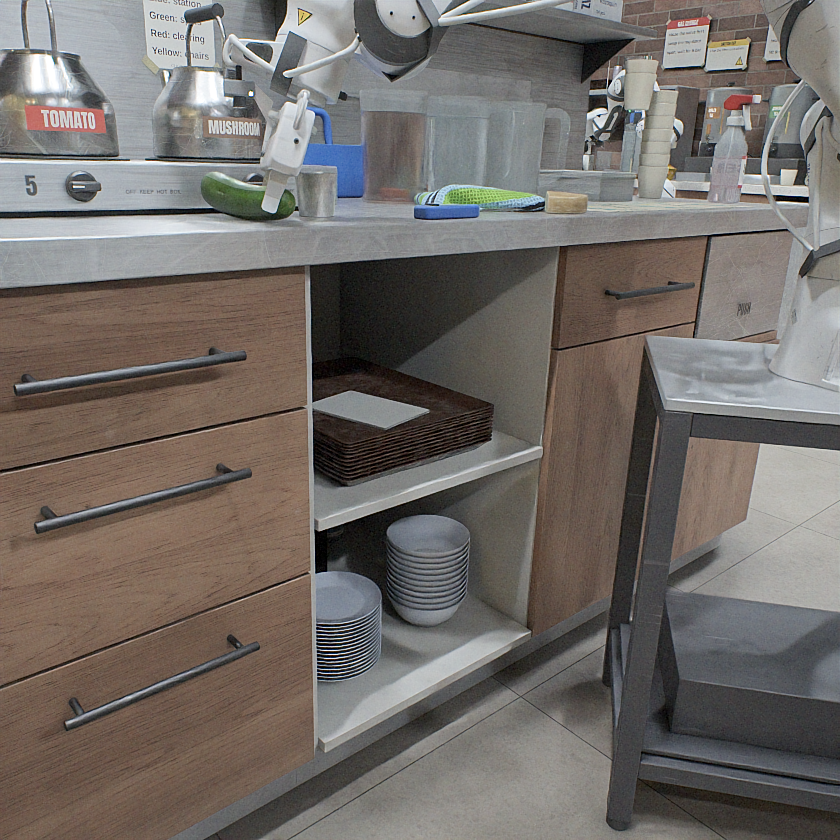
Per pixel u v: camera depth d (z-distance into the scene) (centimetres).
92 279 75.8
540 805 123.5
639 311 143.5
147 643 93.2
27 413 77.0
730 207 159.2
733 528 220.1
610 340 140.0
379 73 92.5
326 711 125.7
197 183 101.5
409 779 127.9
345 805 122.4
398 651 141.5
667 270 146.0
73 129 97.0
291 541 103.6
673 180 431.1
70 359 78.4
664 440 98.4
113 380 77.5
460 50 181.0
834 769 112.5
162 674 95.8
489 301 140.5
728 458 185.2
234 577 99.0
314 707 117.8
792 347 107.0
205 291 86.0
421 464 126.5
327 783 126.6
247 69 91.5
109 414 82.5
